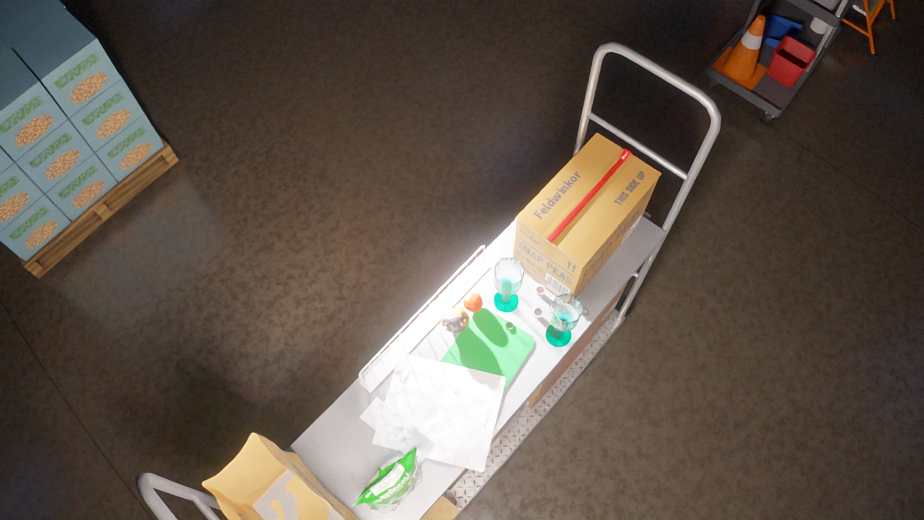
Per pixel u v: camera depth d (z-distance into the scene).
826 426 2.595
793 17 3.653
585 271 1.704
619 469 2.552
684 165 3.288
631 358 2.785
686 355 2.783
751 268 2.984
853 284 2.925
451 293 1.873
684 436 2.608
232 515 1.294
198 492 1.361
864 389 2.666
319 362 2.812
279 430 2.665
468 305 1.807
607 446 2.601
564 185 1.739
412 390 1.733
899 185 3.210
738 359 2.764
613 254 1.927
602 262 1.847
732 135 3.384
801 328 2.824
